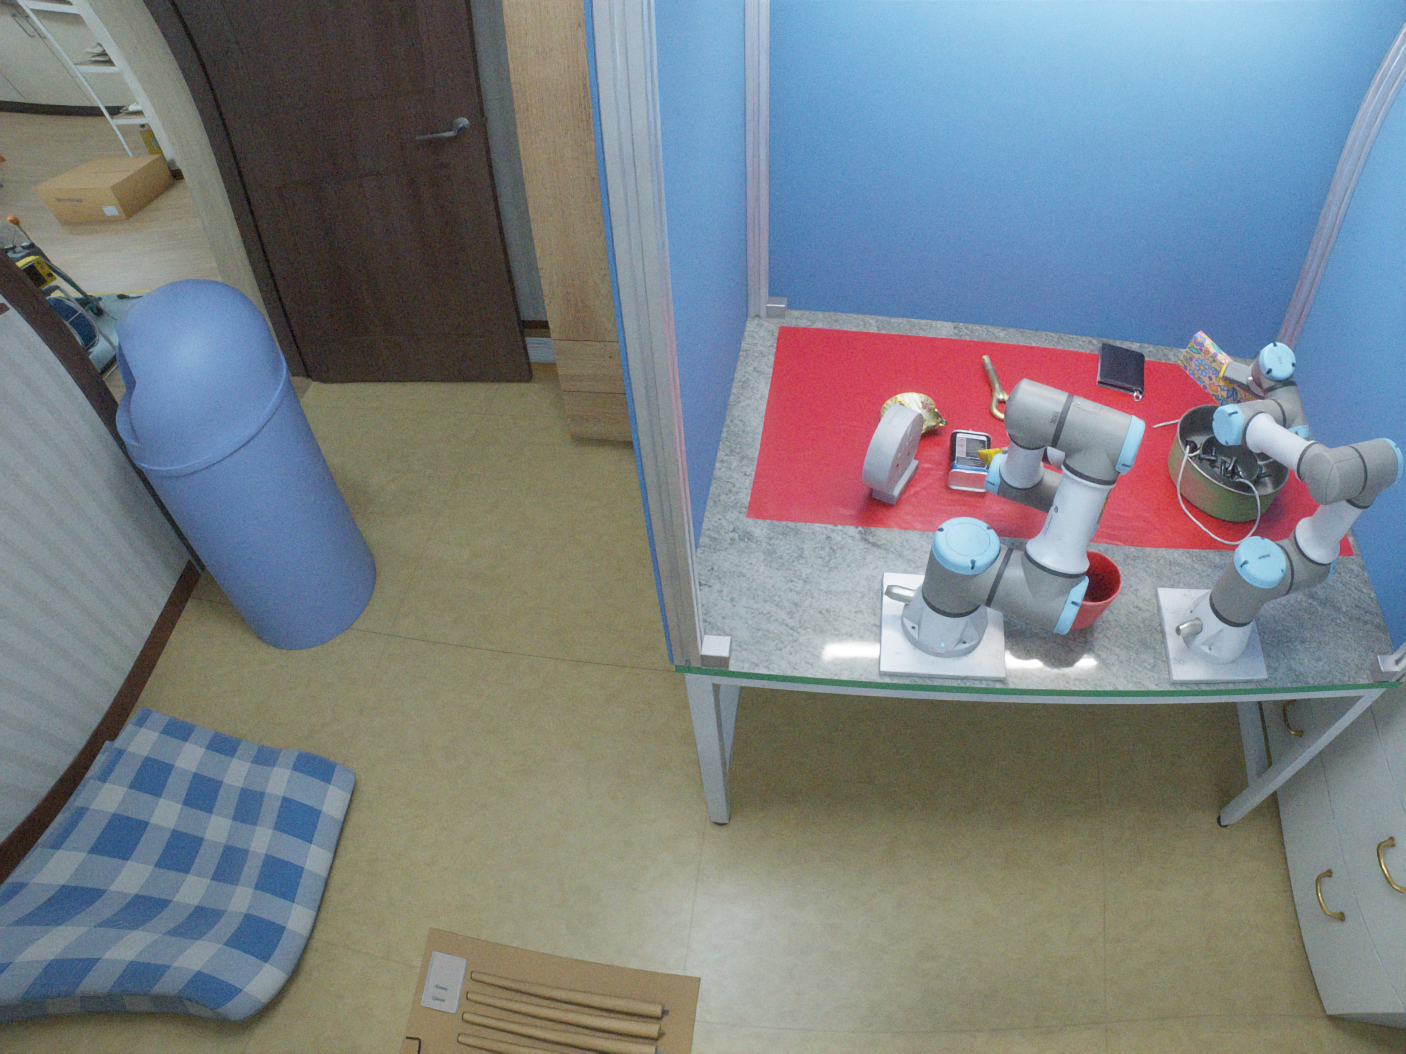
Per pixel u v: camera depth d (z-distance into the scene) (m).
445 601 2.206
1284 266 1.598
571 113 1.772
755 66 1.422
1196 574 1.357
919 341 1.795
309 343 2.720
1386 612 1.257
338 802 1.673
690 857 1.732
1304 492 1.495
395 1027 1.380
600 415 2.477
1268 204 1.494
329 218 2.334
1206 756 1.865
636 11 0.561
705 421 1.374
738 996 1.496
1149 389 1.705
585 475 2.542
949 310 1.827
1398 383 1.264
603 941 1.577
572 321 2.228
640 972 1.524
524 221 2.661
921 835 1.769
